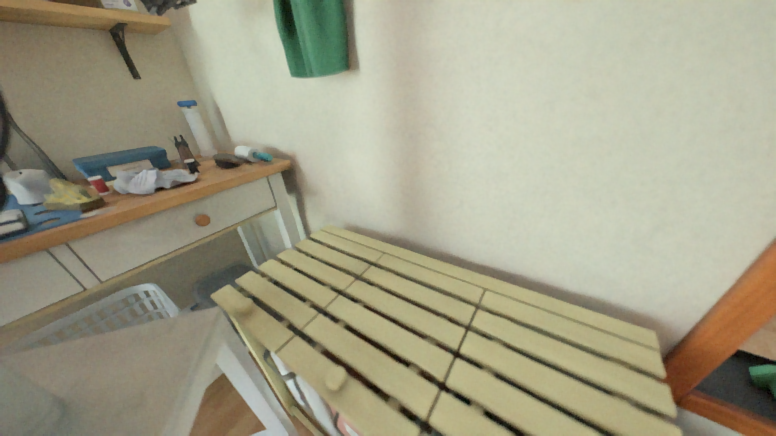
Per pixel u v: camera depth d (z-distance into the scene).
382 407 0.334
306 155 0.801
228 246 1.278
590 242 0.444
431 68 0.462
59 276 0.503
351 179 0.730
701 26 0.279
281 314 0.492
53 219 0.512
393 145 0.590
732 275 0.358
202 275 1.208
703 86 0.297
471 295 0.497
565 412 0.536
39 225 0.482
